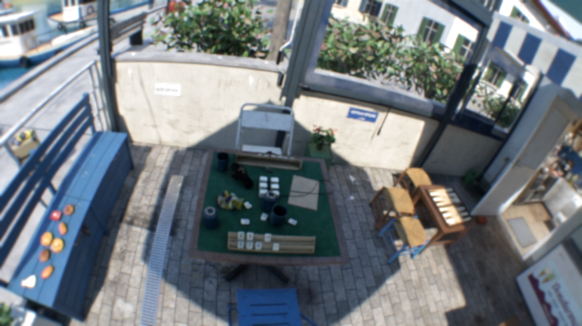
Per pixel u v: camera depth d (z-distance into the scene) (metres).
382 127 2.691
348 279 1.856
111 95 1.959
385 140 2.822
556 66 0.831
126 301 1.231
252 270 1.754
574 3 0.270
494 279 1.989
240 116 1.947
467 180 3.321
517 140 2.737
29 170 0.904
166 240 1.727
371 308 1.668
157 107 2.225
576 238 1.520
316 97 2.377
